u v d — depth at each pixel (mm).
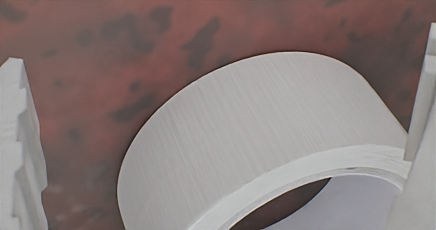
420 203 68
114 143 228
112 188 241
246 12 212
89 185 236
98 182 237
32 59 197
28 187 93
